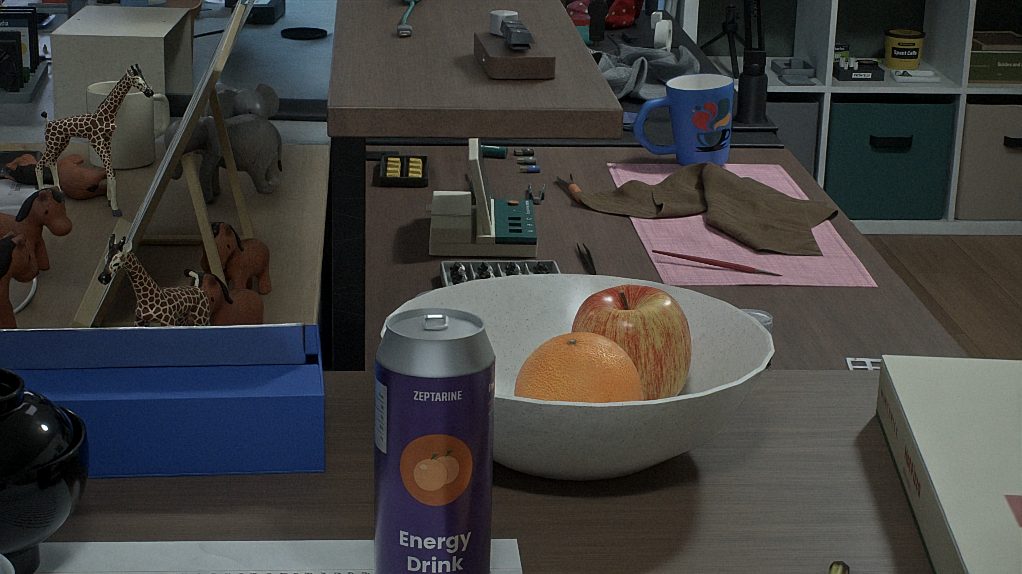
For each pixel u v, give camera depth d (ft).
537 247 7.033
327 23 10.976
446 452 2.972
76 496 3.201
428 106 4.169
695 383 3.967
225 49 5.782
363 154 4.383
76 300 6.114
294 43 10.369
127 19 8.652
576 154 8.408
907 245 16.006
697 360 4.001
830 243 7.166
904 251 15.835
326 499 3.601
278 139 7.390
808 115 15.957
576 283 4.153
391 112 4.162
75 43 8.278
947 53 16.329
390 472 3.009
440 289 4.039
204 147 7.187
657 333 3.765
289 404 3.666
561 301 4.147
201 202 5.707
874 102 17.165
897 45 16.535
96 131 6.985
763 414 4.073
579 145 8.617
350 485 3.665
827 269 6.848
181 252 6.640
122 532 3.442
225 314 5.526
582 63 4.669
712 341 3.984
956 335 13.828
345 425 3.954
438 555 3.025
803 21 16.656
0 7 9.303
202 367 3.794
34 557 3.269
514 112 4.181
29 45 9.197
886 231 16.292
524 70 4.447
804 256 6.996
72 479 3.171
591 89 4.380
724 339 3.956
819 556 3.420
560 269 6.781
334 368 4.543
